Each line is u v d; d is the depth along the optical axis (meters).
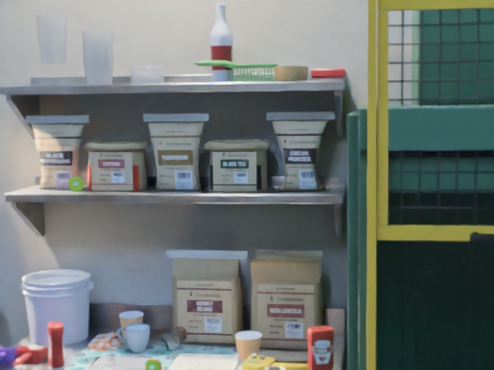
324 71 2.786
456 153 2.240
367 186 2.261
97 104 3.118
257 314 2.894
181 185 2.927
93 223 3.176
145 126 3.102
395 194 2.892
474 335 2.911
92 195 2.869
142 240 3.156
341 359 2.783
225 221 3.101
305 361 2.682
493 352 2.909
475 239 2.189
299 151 2.840
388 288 2.935
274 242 3.084
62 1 3.090
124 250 3.171
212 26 3.022
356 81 2.971
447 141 2.229
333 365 2.577
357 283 2.361
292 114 2.876
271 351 2.879
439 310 2.918
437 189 2.259
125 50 3.078
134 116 3.103
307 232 3.062
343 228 3.041
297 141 2.840
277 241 3.082
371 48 2.214
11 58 3.145
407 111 2.235
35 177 3.174
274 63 3.005
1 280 3.258
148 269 3.167
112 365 2.737
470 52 2.396
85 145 2.923
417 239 2.271
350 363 2.391
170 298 3.168
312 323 2.864
